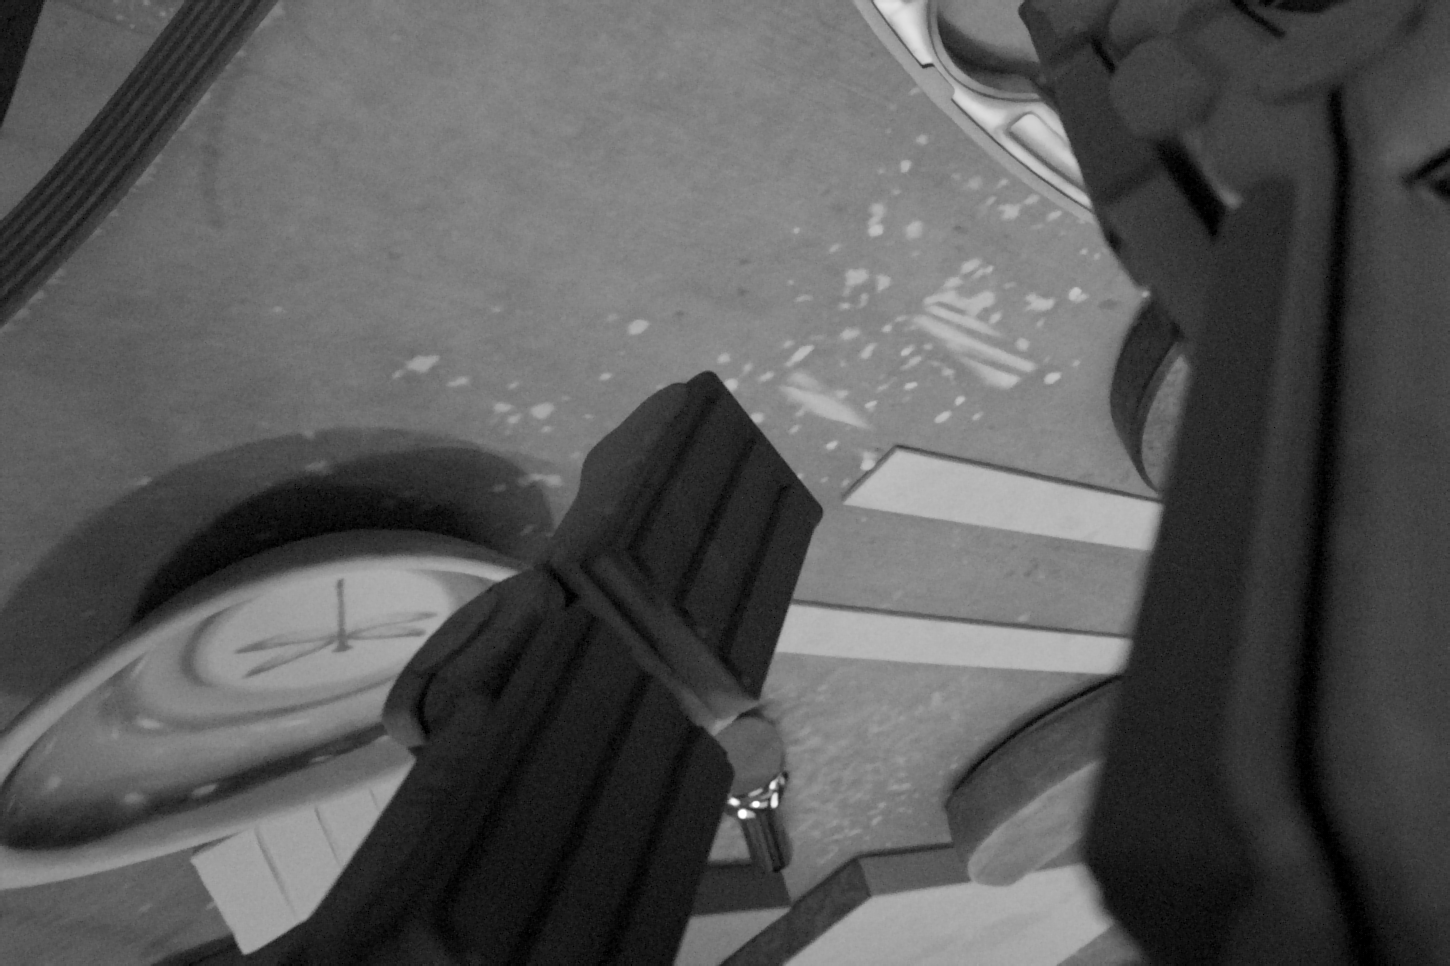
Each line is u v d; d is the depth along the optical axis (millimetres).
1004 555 386
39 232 199
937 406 319
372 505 250
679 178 234
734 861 450
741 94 228
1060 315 319
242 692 254
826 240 262
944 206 273
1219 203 58
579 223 230
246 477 230
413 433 243
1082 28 86
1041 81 262
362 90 193
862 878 496
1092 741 471
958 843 487
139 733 243
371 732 273
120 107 203
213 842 280
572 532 93
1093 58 77
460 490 259
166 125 184
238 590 215
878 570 357
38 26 973
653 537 93
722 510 103
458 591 265
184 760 251
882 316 286
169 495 224
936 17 226
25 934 283
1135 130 60
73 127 1035
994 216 282
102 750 238
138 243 190
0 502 209
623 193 230
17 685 237
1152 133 59
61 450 207
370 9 186
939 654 405
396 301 221
